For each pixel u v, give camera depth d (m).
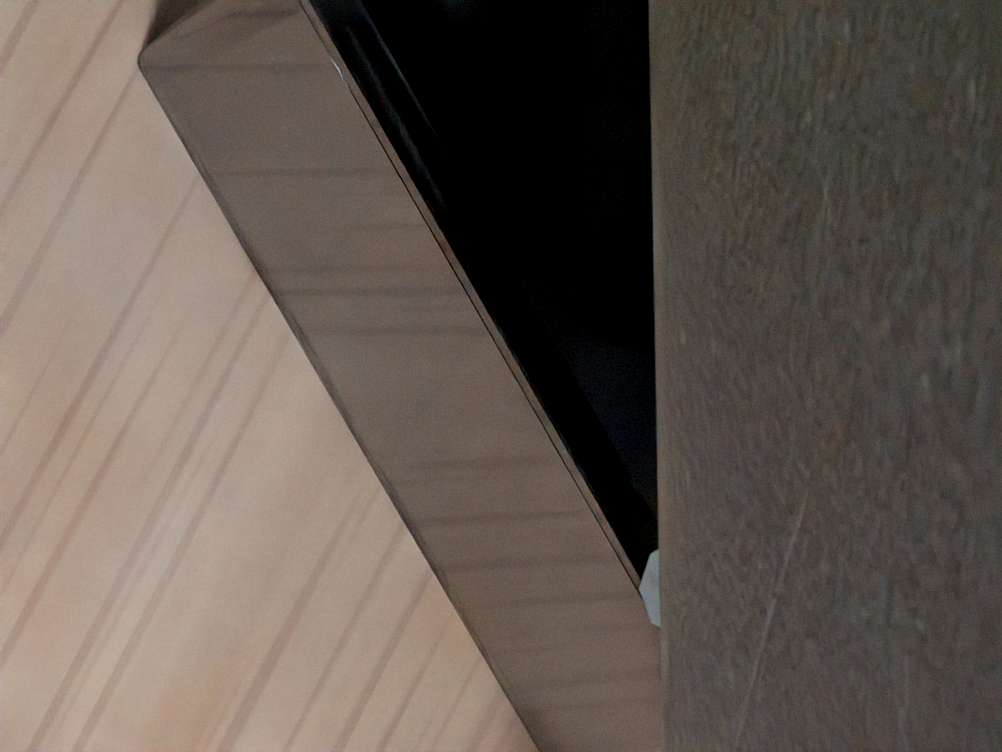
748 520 0.069
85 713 0.208
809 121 0.065
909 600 0.060
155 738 0.210
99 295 0.208
